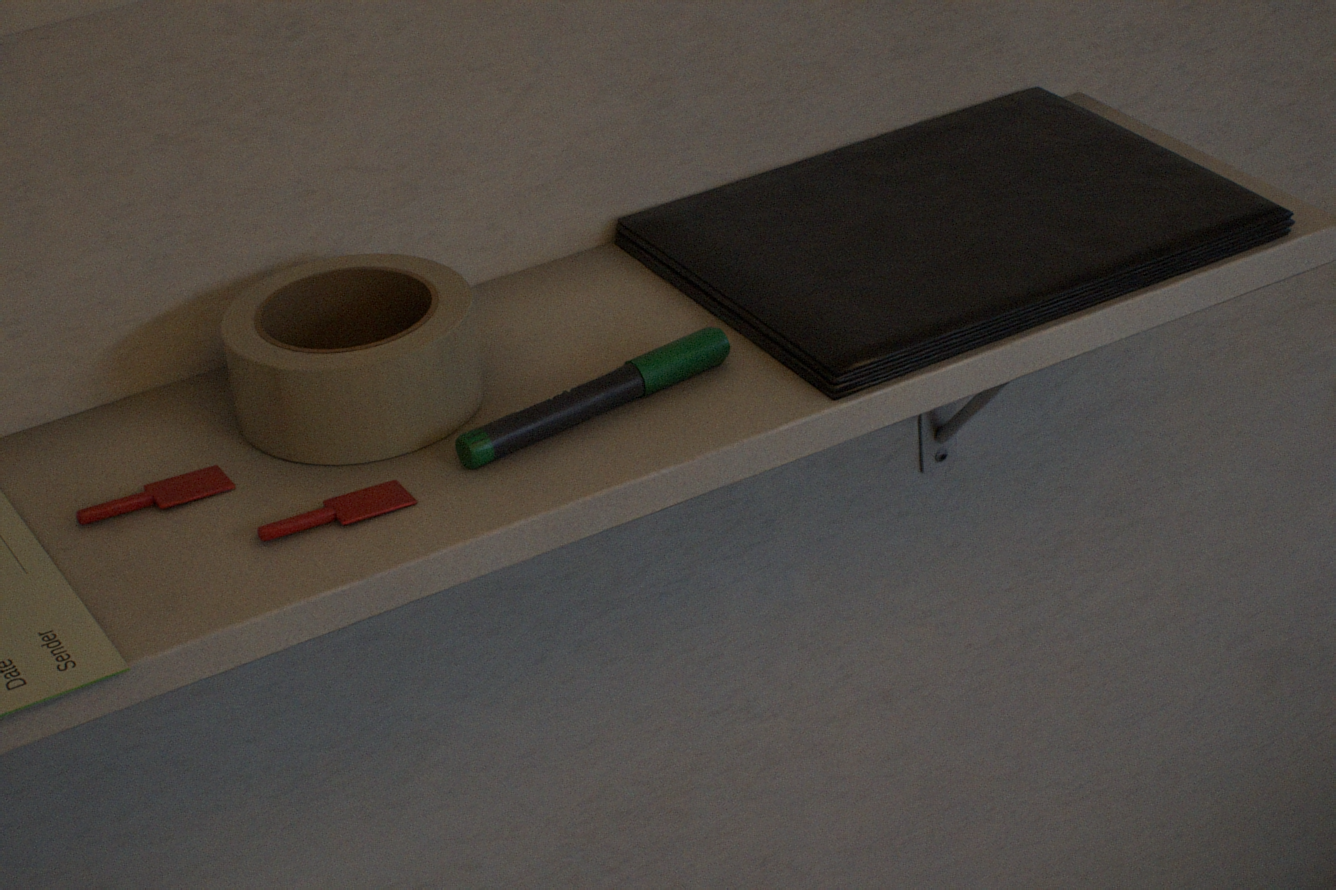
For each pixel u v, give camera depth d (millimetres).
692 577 1429
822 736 1530
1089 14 1407
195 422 1182
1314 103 1520
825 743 1533
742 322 1211
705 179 1324
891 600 1512
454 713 1384
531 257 1290
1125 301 1212
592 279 1274
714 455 1125
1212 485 1611
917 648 1539
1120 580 1604
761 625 1469
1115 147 1325
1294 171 1534
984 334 1183
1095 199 1275
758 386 1170
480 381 1173
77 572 1080
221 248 1203
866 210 1285
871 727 1547
